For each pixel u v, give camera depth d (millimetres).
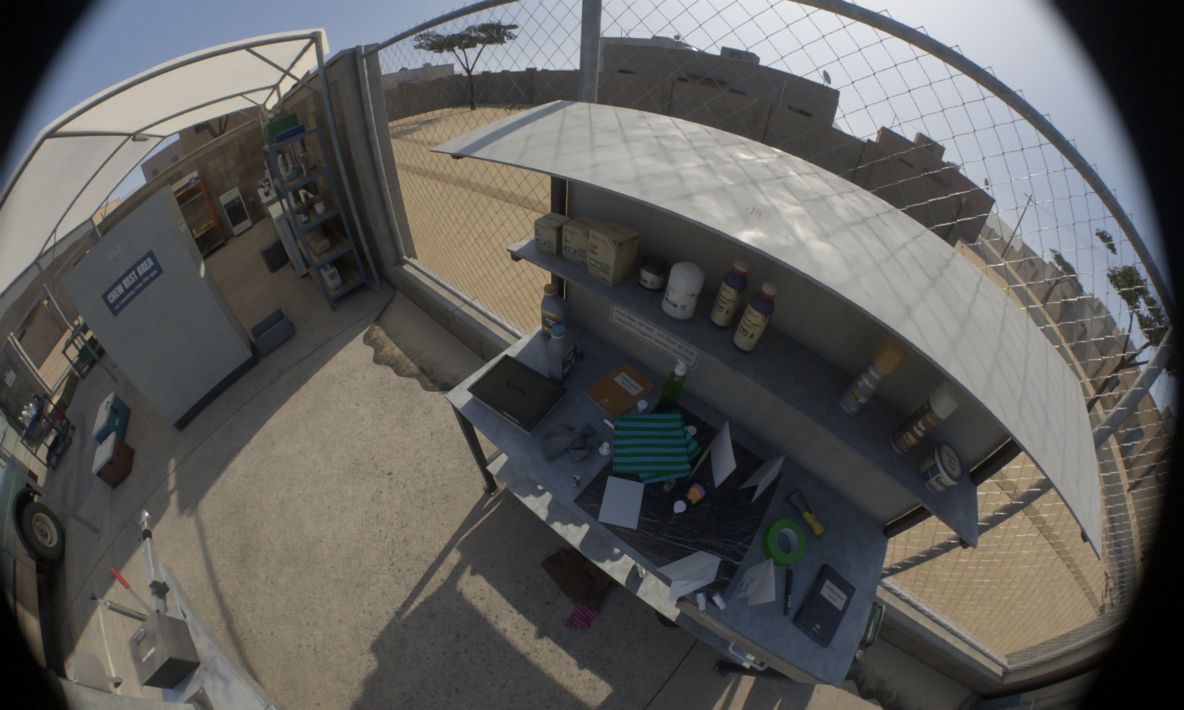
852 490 852
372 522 1590
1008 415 186
